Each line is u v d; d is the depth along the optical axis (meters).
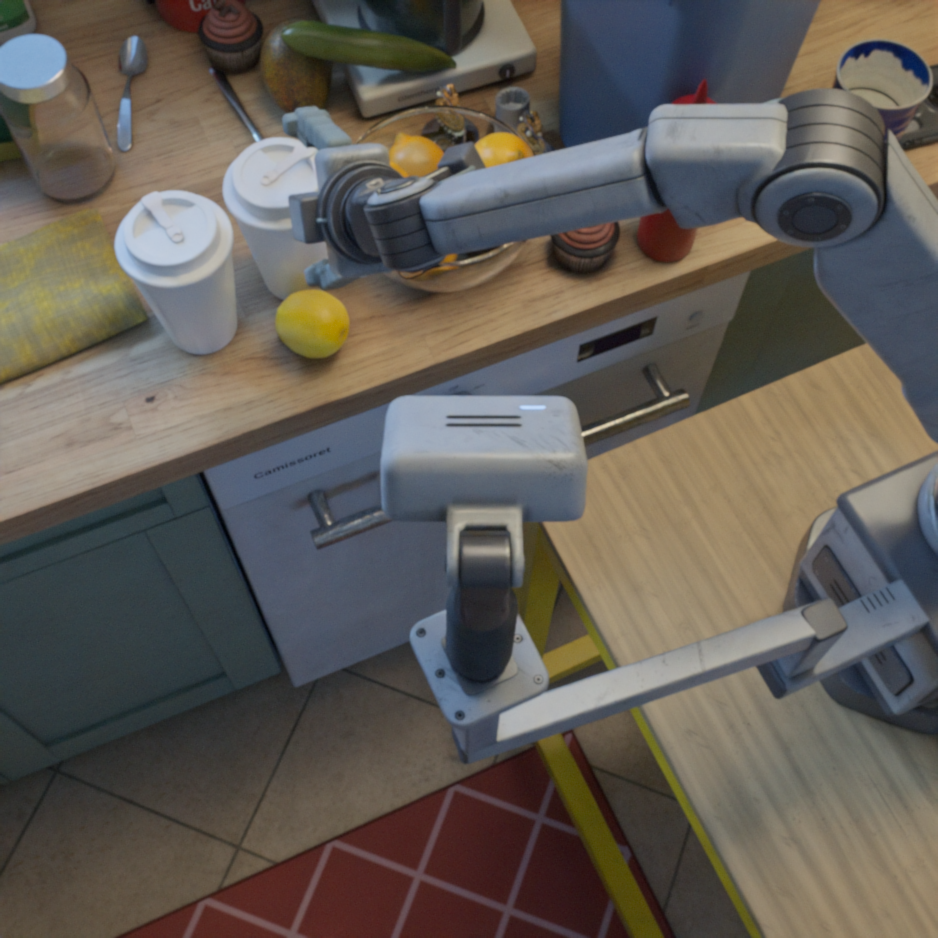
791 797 1.071
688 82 1.015
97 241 1.145
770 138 0.618
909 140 1.205
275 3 1.297
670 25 0.968
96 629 1.391
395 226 0.722
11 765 1.622
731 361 1.466
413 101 1.220
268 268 1.073
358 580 1.527
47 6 1.291
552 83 1.251
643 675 0.806
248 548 1.318
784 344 1.508
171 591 1.387
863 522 0.956
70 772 1.831
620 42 1.023
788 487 1.208
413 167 1.098
